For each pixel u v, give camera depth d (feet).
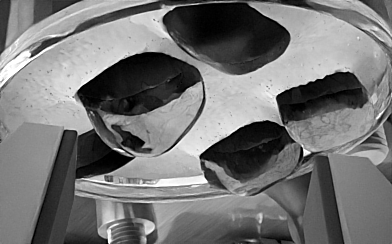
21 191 0.390
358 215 0.402
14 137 0.432
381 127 1.131
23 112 0.583
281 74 0.575
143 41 0.520
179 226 1.827
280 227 1.896
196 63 0.545
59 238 0.417
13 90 0.558
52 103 0.576
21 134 0.436
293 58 0.564
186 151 0.652
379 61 0.575
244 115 0.612
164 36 0.521
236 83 0.583
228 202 1.751
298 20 0.522
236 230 1.882
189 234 1.871
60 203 0.405
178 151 0.654
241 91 0.592
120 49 0.523
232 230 1.880
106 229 1.619
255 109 0.608
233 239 1.925
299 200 1.486
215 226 1.850
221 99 0.598
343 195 0.417
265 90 0.587
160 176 0.679
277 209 1.810
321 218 0.418
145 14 0.501
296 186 1.484
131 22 0.509
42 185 0.396
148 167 0.673
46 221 0.385
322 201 0.420
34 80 0.551
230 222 1.840
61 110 0.586
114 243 1.600
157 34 0.519
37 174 0.404
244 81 0.581
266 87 0.584
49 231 0.380
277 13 0.510
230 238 1.918
